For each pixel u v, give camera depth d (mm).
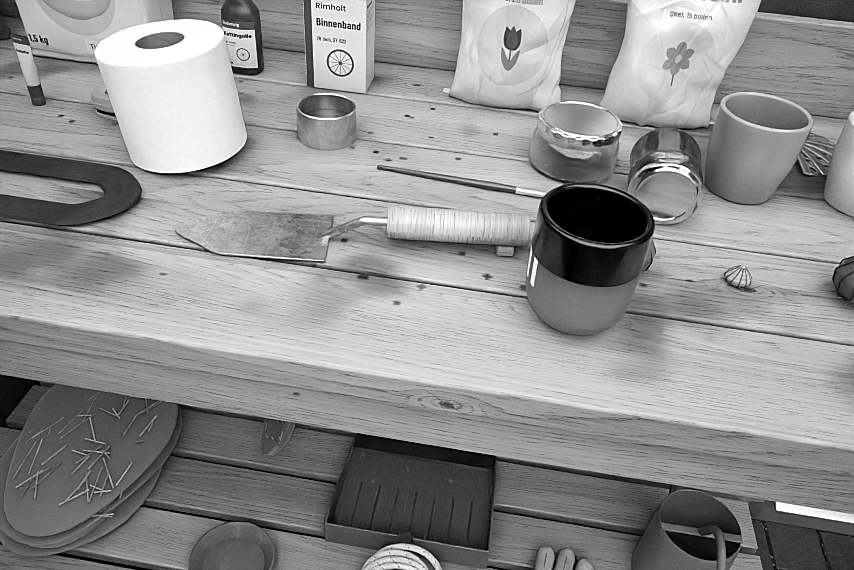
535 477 1188
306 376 514
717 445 494
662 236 657
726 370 525
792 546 1390
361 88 847
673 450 538
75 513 1001
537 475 1191
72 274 562
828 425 490
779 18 820
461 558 1047
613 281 494
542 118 713
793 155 669
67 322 521
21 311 527
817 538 1407
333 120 719
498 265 606
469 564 1053
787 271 626
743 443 489
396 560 991
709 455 535
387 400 517
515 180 717
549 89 822
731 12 737
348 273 585
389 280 582
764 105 712
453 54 903
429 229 595
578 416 497
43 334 530
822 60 840
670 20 747
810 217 698
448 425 559
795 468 530
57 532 982
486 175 721
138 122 644
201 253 593
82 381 595
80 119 758
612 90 816
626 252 480
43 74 836
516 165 740
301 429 1234
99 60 624
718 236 662
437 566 1017
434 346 525
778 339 556
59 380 599
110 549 1043
